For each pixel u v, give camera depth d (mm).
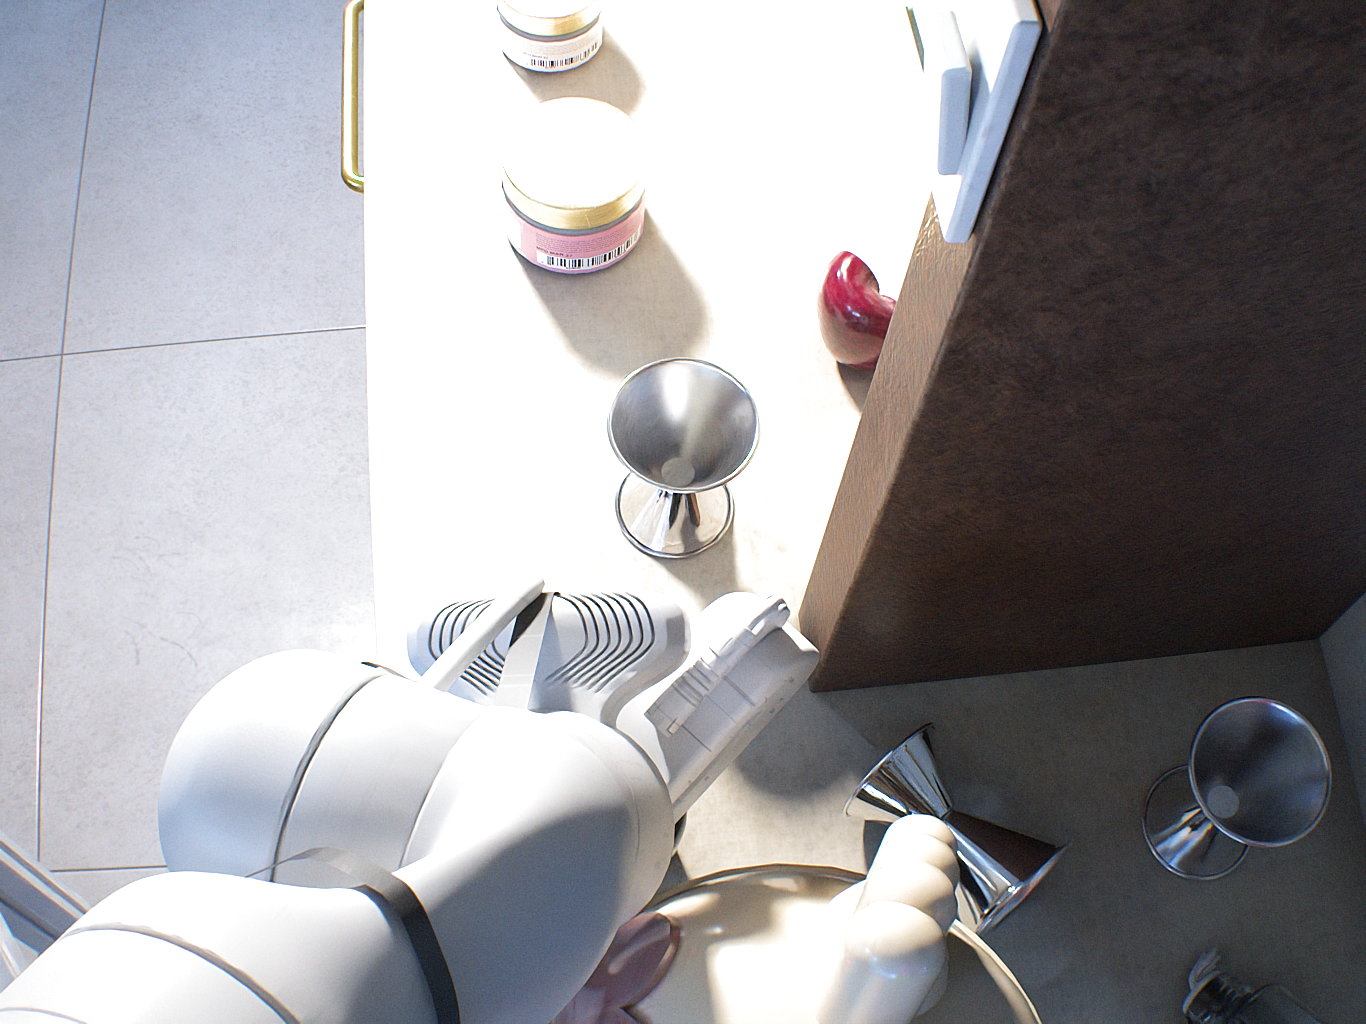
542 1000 329
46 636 1620
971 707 731
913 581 624
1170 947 685
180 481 1708
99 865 1519
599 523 761
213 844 328
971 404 500
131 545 1672
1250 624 720
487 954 303
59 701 1590
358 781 327
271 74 1963
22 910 974
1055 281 441
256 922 271
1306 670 748
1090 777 719
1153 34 349
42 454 1713
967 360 475
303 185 1888
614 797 347
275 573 1668
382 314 805
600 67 884
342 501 1709
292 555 1678
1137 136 384
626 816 351
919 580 623
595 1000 511
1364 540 644
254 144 1912
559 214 774
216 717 337
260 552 1677
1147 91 368
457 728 340
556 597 518
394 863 321
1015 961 680
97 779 1558
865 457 578
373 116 860
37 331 1781
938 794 668
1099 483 563
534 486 767
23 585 1644
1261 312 467
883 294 827
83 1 2011
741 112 875
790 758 716
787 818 703
